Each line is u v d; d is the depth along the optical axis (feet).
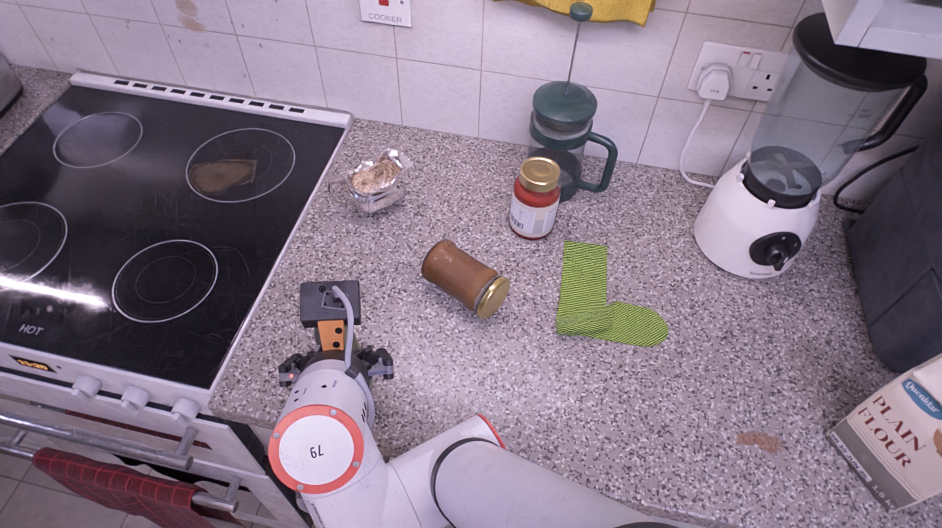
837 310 2.980
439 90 3.487
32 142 3.599
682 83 3.114
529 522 1.096
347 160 3.559
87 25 3.662
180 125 3.720
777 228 2.787
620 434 2.563
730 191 2.889
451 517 1.562
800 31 2.309
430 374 2.716
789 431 2.586
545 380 2.711
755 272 3.006
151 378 2.693
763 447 2.538
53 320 2.841
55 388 2.995
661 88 3.164
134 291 2.954
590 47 3.067
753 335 2.880
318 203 3.342
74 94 3.888
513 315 2.920
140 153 3.559
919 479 2.176
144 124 3.719
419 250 3.154
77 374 2.858
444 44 3.238
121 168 3.478
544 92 2.995
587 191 3.447
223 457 3.334
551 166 2.968
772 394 2.692
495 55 3.224
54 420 3.535
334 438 1.646
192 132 3.683
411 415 2.594
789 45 2.833
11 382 3.087
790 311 2.970
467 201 3.377
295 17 3.303
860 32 1.473
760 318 2.941
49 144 3.591
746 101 3.115
